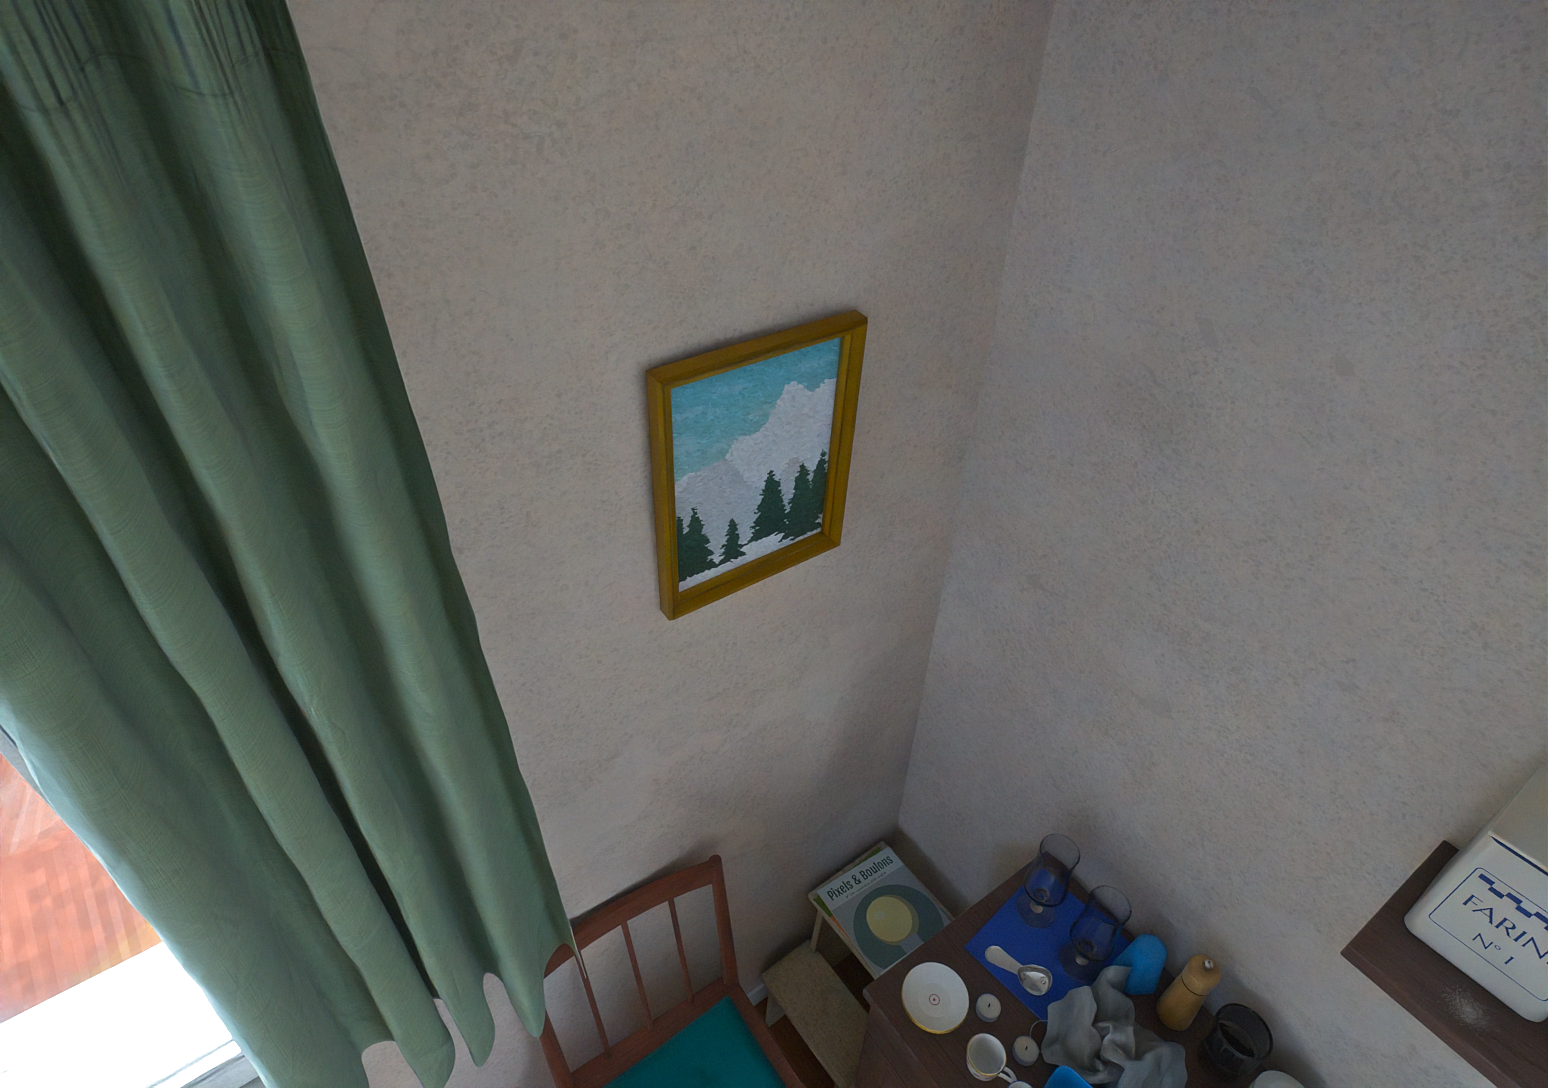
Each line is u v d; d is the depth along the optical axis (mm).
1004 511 1445
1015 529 1438
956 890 2038
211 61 466
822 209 1012
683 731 1413
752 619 1360
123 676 733
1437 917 899
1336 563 1011
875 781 1955
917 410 1322
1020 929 1535
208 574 751
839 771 1822
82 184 460
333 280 681
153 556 588
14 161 547
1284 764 1168
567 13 740
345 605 831
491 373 878
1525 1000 861
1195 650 1222
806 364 1107
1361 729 1059
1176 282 1050
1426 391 873
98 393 551
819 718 1652
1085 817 1553
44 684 576
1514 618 882
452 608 921
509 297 846
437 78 709
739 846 1740
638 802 1446
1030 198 1180
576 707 1227
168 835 710
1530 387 804
